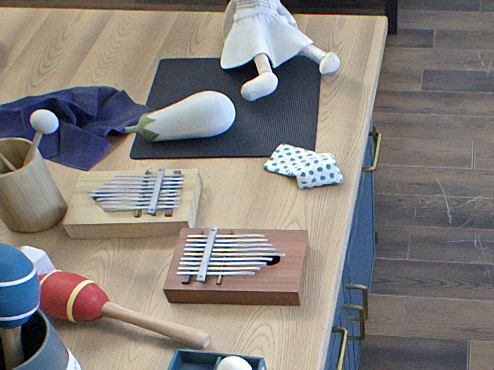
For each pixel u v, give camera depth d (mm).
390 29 2947
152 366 943
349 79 1331
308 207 1121
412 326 2030
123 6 3182
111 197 1099
